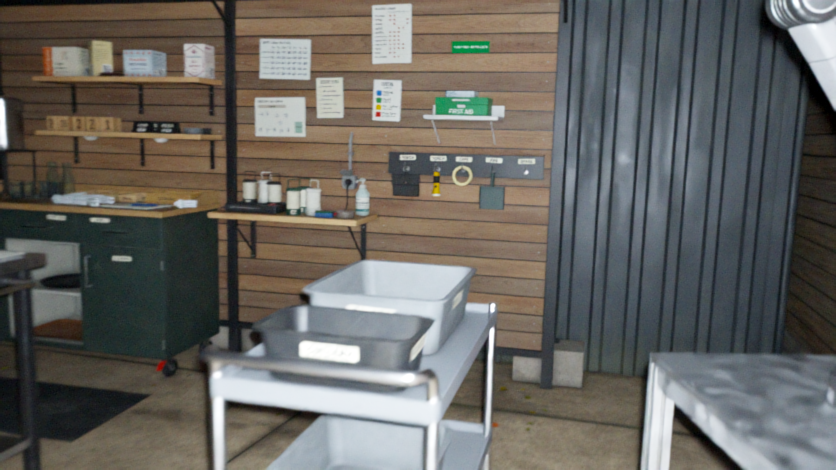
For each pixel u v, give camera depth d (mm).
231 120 4037
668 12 3704
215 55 4023
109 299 3706
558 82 3557
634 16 3748
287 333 1303
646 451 1400
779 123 3641
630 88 3800
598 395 3701
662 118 3779
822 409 1109
